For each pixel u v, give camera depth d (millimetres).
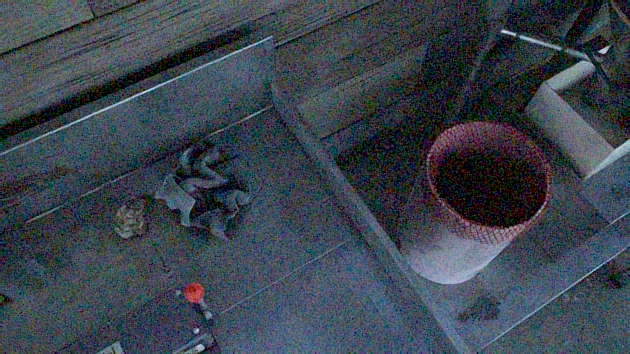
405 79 1178
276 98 828
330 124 1154
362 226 736
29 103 659
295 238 755
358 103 1147
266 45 742
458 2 1034
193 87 728
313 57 915
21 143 641
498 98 1091
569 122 950
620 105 876
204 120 804
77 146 696
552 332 1580
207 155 776
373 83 1111
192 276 726
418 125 1447
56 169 709
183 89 720
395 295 716
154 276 725
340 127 1193
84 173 749
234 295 713
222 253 743
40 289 714
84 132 682
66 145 683
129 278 723
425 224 963
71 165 720
